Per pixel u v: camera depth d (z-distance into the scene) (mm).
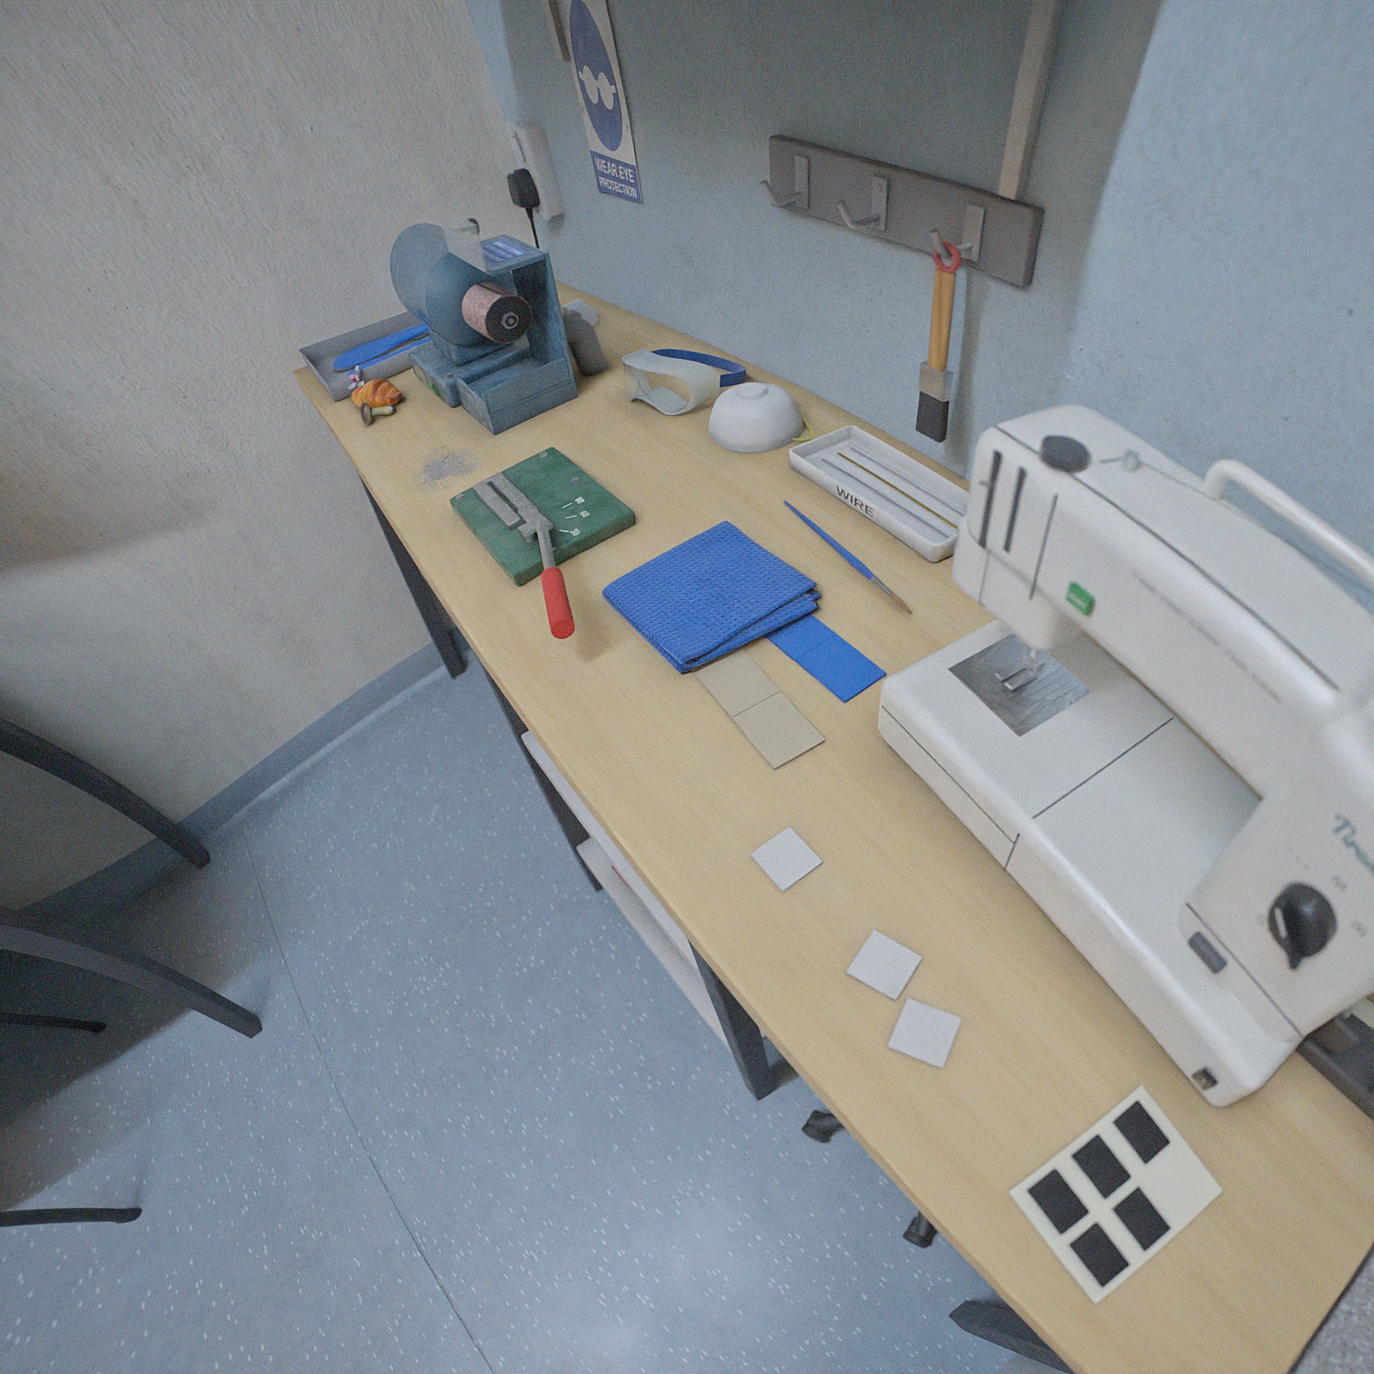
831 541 782
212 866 1632
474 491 834
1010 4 484
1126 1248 449
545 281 828
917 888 589
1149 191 474
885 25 555
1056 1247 452
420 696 1891
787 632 719
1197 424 573
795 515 816
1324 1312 418
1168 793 542
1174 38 429
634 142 882
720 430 877
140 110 938
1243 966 437
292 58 971
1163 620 375
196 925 1547
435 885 1610
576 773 644
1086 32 459
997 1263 451
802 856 601
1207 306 494
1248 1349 409
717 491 843
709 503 831
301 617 1515
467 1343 1132
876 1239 1259
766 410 853
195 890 1596
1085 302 575
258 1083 1360
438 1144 1325
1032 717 575
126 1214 1201
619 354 1065
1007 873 595
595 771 645
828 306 830
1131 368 588
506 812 1704
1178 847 519
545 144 1042
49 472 1062
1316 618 333
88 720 1301
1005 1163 485
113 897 1572
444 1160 1309
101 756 1359
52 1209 1119
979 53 511
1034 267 588
